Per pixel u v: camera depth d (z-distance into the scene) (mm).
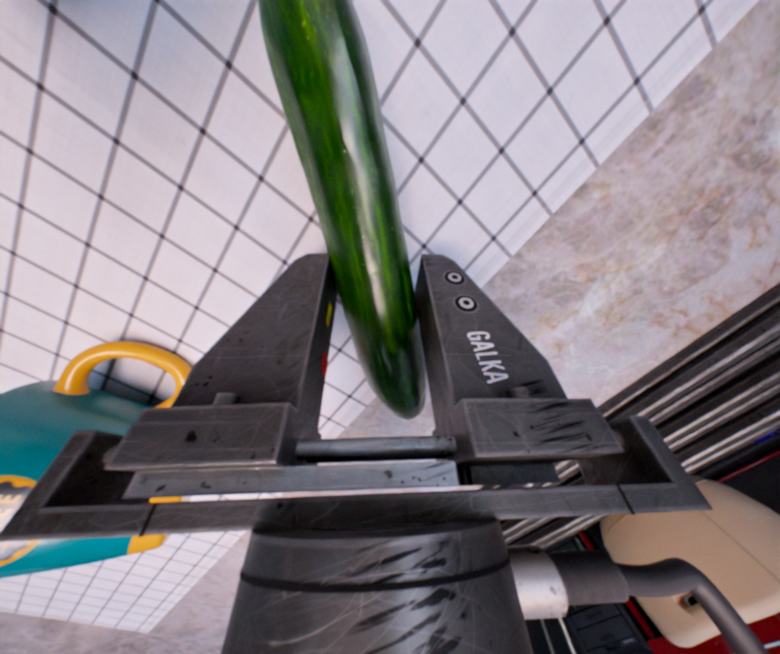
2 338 132
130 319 131
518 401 55
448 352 70
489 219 118
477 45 91
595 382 169
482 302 84
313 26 61
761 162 114
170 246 116
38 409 105
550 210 117
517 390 57
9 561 90
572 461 174
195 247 117
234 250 118
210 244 117
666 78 98
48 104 92
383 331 98
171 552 237
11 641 315
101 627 310
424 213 115
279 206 111
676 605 842
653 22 90
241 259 120
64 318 129
